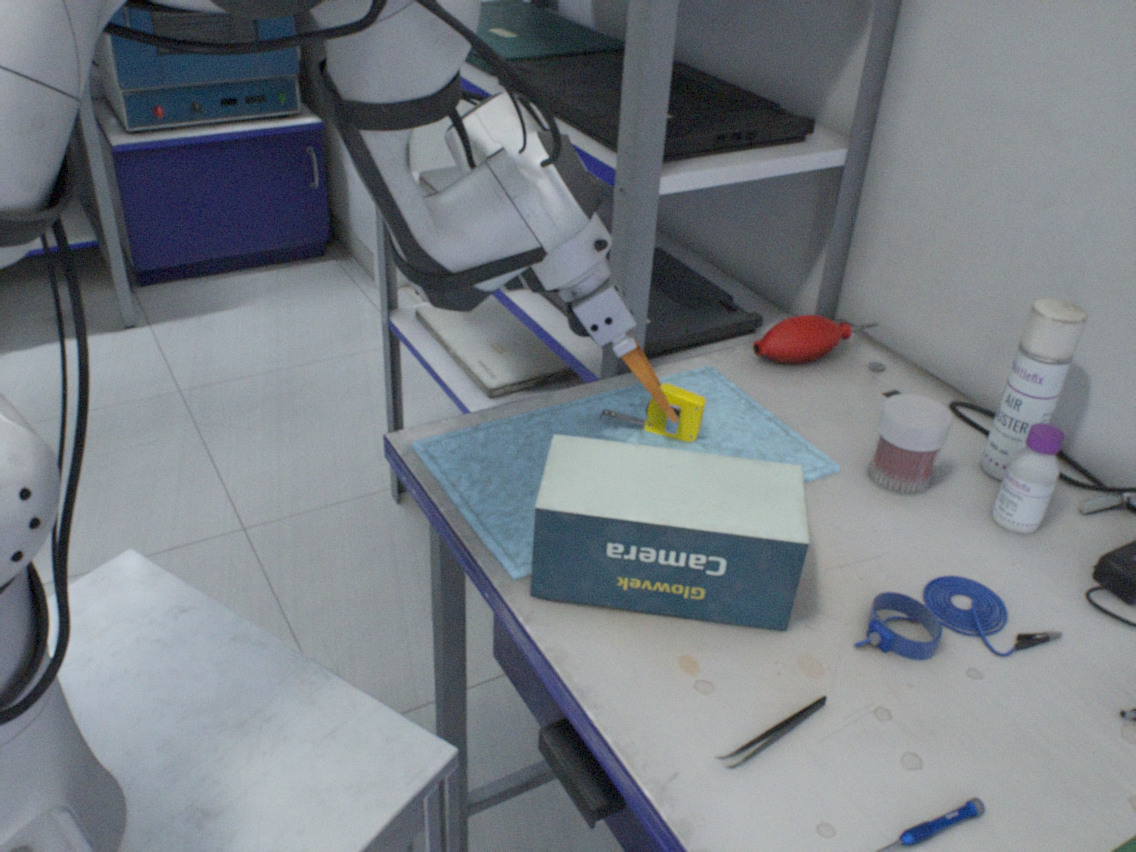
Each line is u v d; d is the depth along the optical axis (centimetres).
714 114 123.6
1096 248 102.7
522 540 94.5
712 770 74.5
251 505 218.8
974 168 113.2
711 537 82.0
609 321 99.6
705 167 115.6
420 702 176.1
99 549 204.7
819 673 83.0
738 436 110.9
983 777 75.1
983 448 112.1
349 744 77.3
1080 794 74.2
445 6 65.8
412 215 80.4
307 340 279.8
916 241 123.0
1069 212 104.4
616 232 115.8
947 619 88.8
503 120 89.2
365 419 248.7
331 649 185.3
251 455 233.9
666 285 146.6
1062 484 107.1
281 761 75.7
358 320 290.9
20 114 47.0
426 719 173.0
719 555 82.9
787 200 141.3
